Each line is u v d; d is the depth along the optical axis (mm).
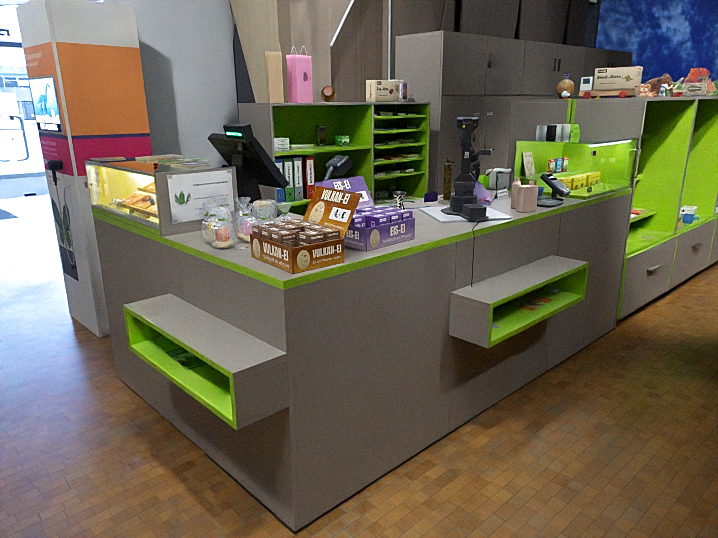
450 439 2567
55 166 3507
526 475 2321
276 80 3846
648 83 3997
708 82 4452
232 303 2003
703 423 2694
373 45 5185
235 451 2231
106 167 2626
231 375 1680
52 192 3828
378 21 5169
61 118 3373
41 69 3447
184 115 4082
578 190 3304
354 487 2185
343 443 2087
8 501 2214
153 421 2741
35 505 2188
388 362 2175
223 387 1944
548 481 2285
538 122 3870
